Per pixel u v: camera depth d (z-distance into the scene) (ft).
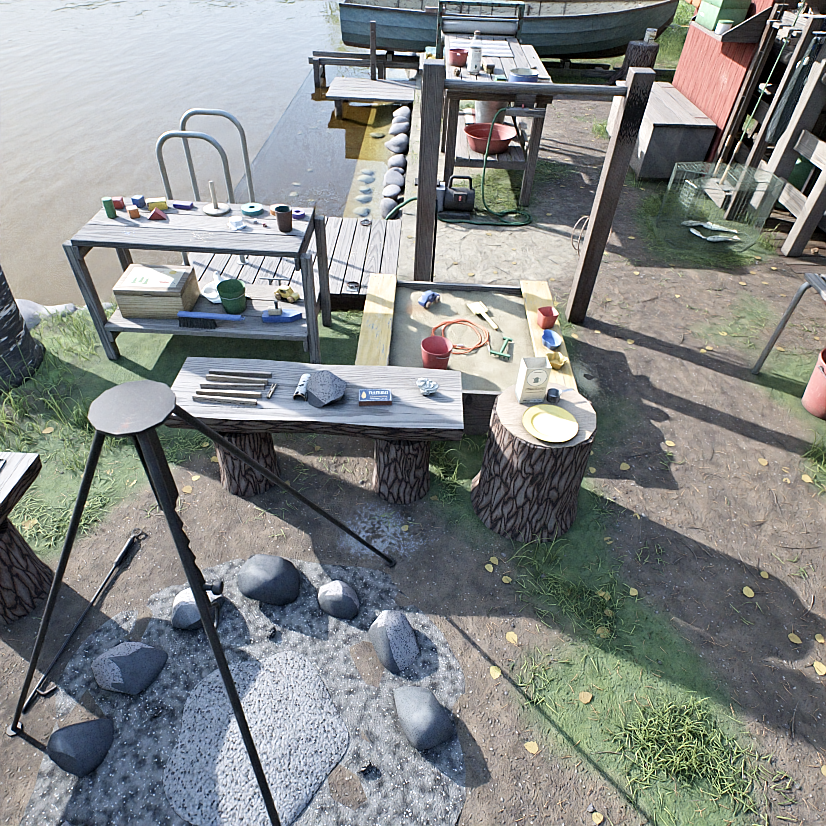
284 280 11.223
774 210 14.766
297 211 8.835
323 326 10.348
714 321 10.912
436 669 5.903
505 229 13.534
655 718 5.656
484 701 5.690
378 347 8.472
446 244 12.874
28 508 7.222
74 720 5.458
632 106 8.288
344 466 7.907
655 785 5.231
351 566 6.752
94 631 6.092
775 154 13.440
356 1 24.758
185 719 5.470
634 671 5.973
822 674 6.033
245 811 4.929
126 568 6.643
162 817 4.933
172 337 9.956
